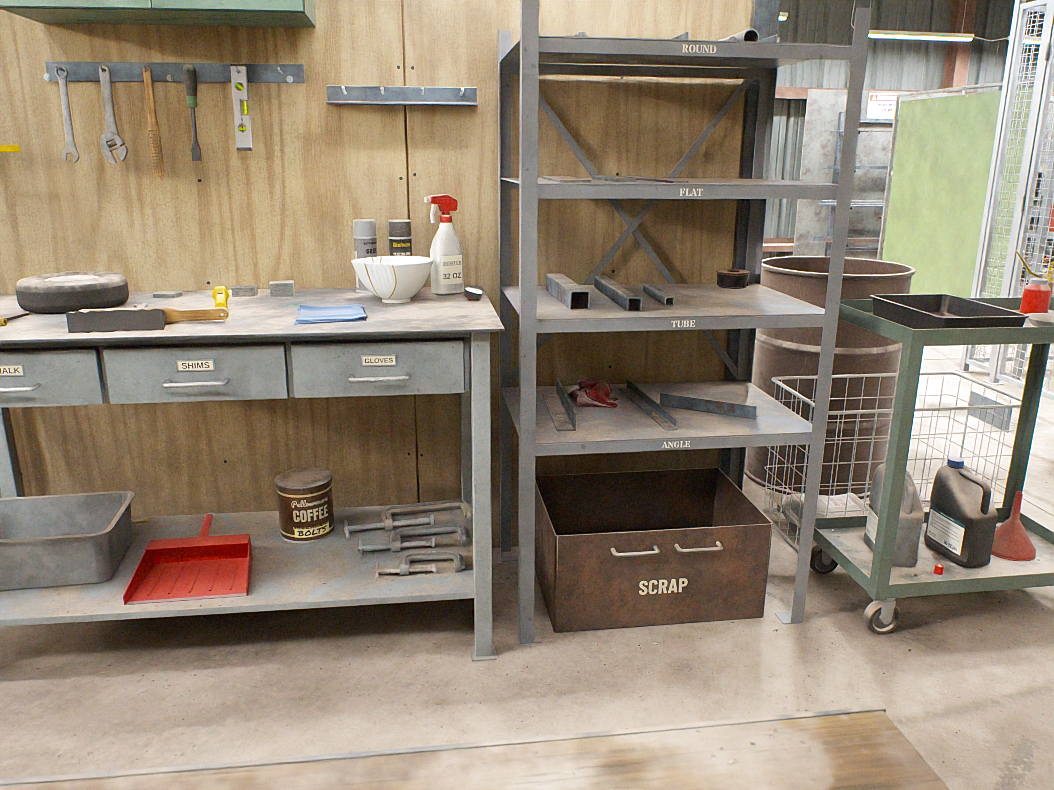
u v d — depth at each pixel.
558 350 2.610
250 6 1.985
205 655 2.186
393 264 2.302
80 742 1.853
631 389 2.544
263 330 1.857
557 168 2.450
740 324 2.078
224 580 2.167
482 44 2.324
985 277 4.954
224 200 2.349
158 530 2.458
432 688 2.059
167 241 2.360
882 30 7.870
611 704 2.003
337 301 2.229
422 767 0.533
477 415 1.989
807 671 2.134
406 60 2.309
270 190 2.359
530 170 1.897
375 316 2.025
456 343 1.935
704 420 2.283
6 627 2.302
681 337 2.653
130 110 2.250
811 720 0.580
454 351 1.940
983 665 2.158
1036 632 2.309
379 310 2.103
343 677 2.099
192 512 2.599
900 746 0.554
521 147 1.880
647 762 0.539
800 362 3.111
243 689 2.048
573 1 2.324
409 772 0.529
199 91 2.260
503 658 2.185
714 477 2.719
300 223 2.395
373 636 2.281
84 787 0.512
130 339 1.790
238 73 2.254
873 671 2.134
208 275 2.402
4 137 2.225
